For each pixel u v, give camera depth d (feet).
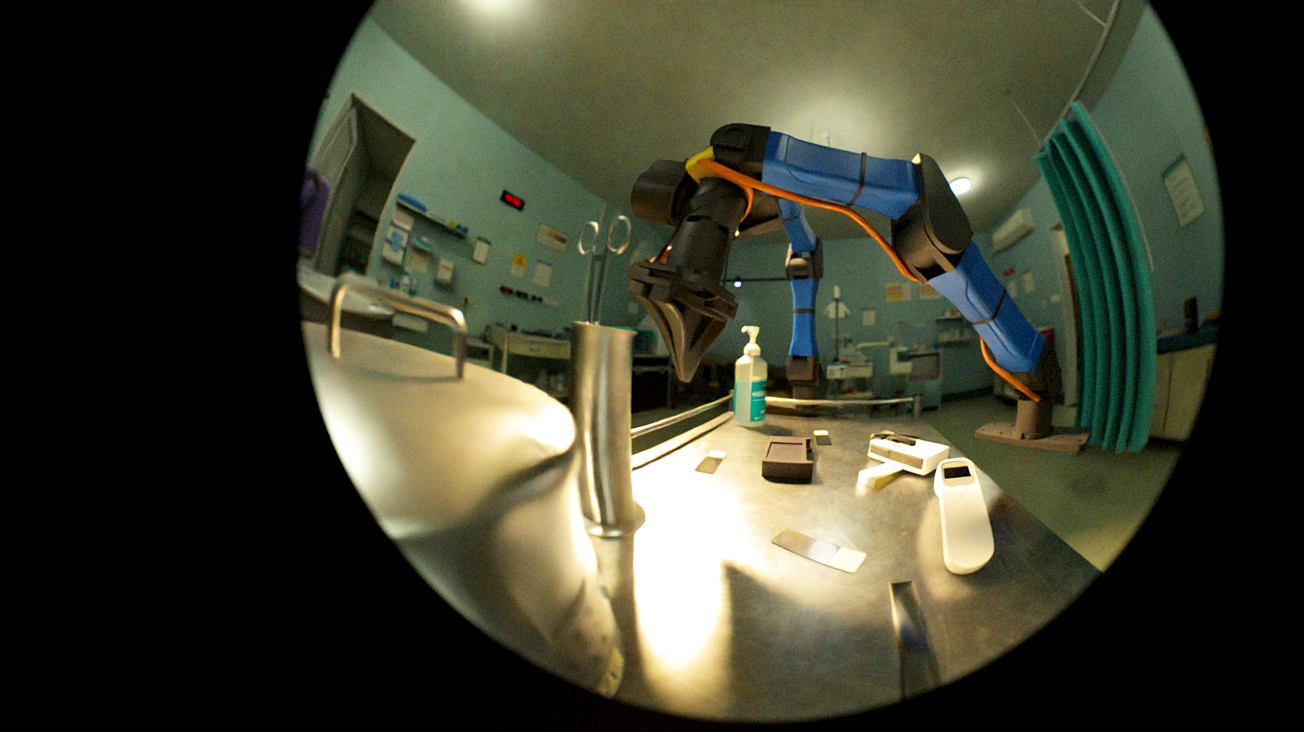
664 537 0.394
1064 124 2.093
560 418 0.233
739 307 14.285
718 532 0.456
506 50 2.878
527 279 6.706
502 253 5.777
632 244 11.688
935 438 1.007
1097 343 1.618
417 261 2.782
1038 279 6.813
